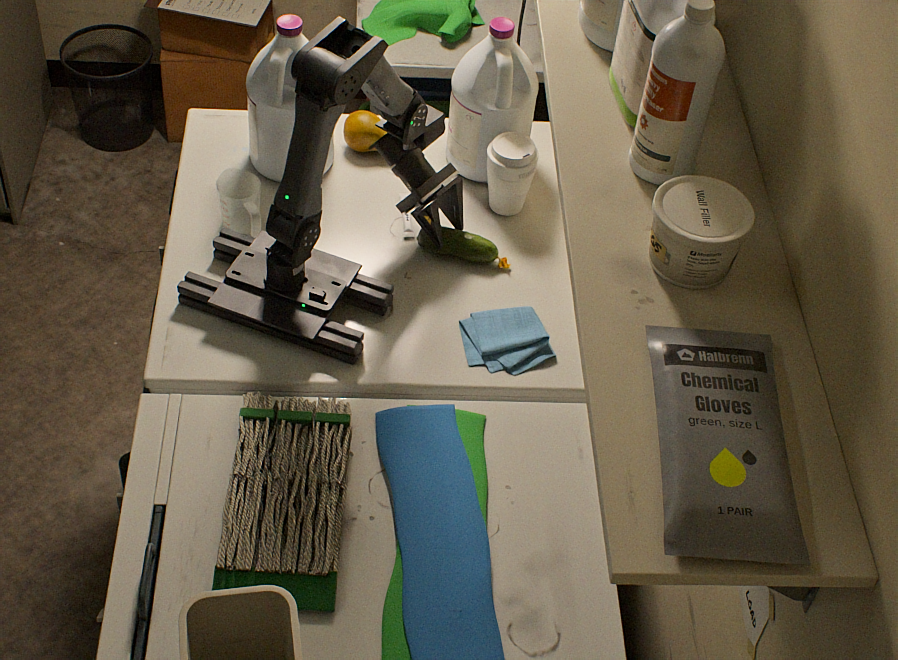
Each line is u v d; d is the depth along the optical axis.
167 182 3.836
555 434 2.040
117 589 1.800
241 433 1.950
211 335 2.127
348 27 1.970
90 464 3.139
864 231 1.335
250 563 1.804
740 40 1.787
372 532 1.893
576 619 1.821
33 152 3.816
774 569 1.270
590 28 1.823
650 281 1.528
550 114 1.738
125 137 3.877
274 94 2.241
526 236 2.341
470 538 1.878
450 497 1.925
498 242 2.325
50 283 3.529
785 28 1.600
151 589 1.806
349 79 1.919
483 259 2.261
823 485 1.344
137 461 1.947
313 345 2.108
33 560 2.950
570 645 1.793
